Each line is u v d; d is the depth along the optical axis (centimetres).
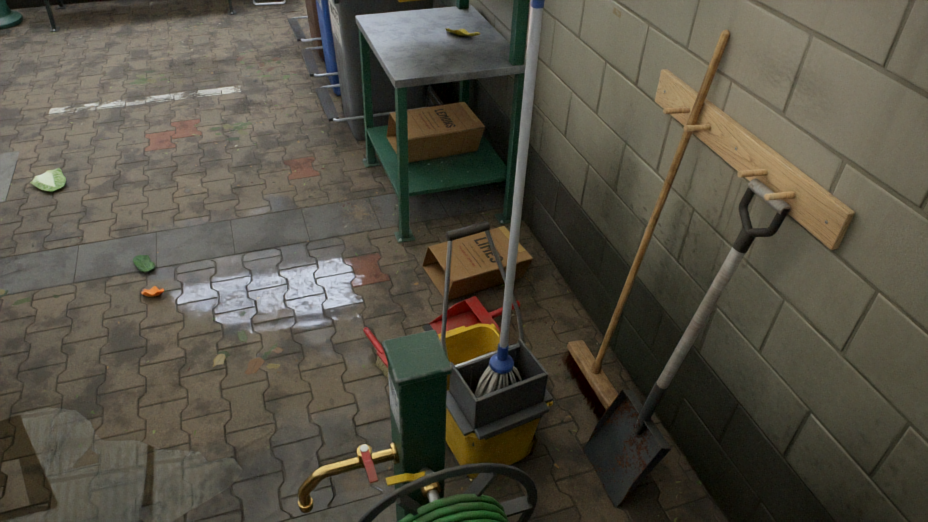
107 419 232.9
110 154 364.7
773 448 184.5
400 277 294.4
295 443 228.0
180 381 247.0
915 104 127.1
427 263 299.6
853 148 142.3
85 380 245.8
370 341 256.8
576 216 273.4
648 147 215.6
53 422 231.1
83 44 476.3
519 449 219.0
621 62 221.0
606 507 213.2
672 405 230.2
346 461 136.3
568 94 260.5
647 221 224.2
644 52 207.8
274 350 259.6
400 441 131.6
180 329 267.0
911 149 129.6
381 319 274.5
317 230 318.4
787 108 158.2
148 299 279.3
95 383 244.9
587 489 218.0
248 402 240.6
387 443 229.3
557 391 248.6
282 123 395.6
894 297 139.3
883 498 151.1
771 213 169.0
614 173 238.6
